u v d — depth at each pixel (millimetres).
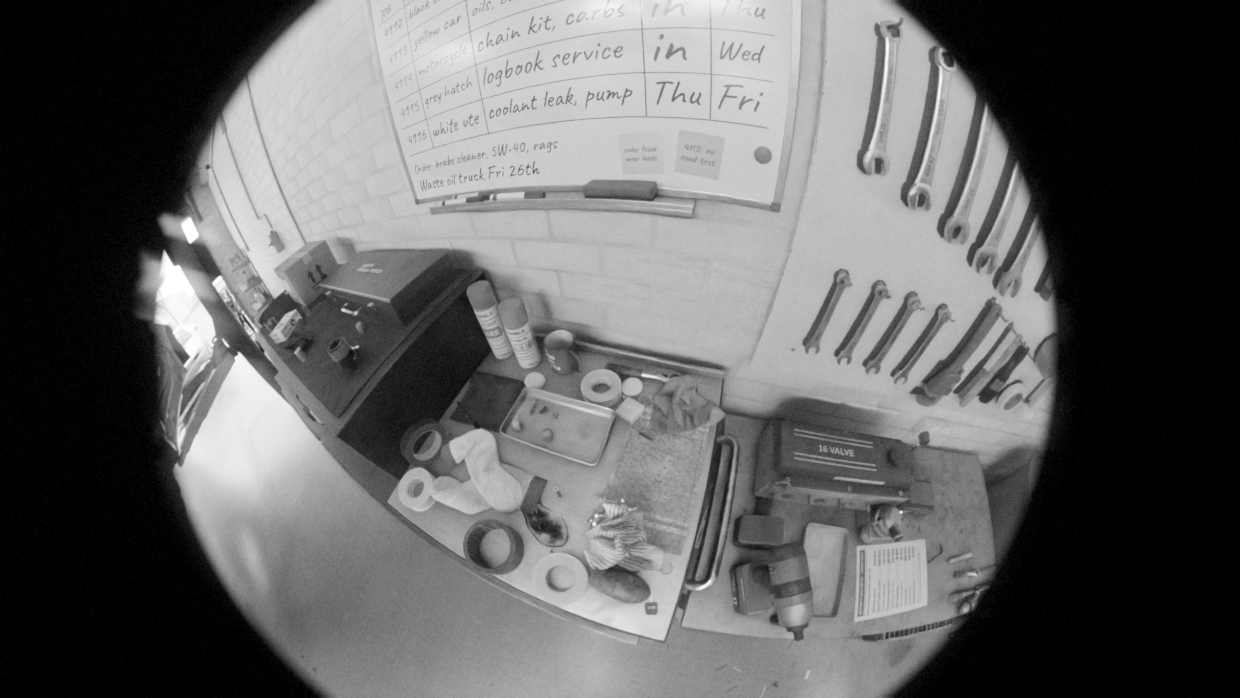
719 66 292
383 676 643
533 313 863
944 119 152
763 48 245
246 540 933
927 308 374
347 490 1474
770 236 473
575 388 737
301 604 786
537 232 649
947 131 168
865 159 268
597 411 667
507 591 456
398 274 630
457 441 597
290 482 1434
